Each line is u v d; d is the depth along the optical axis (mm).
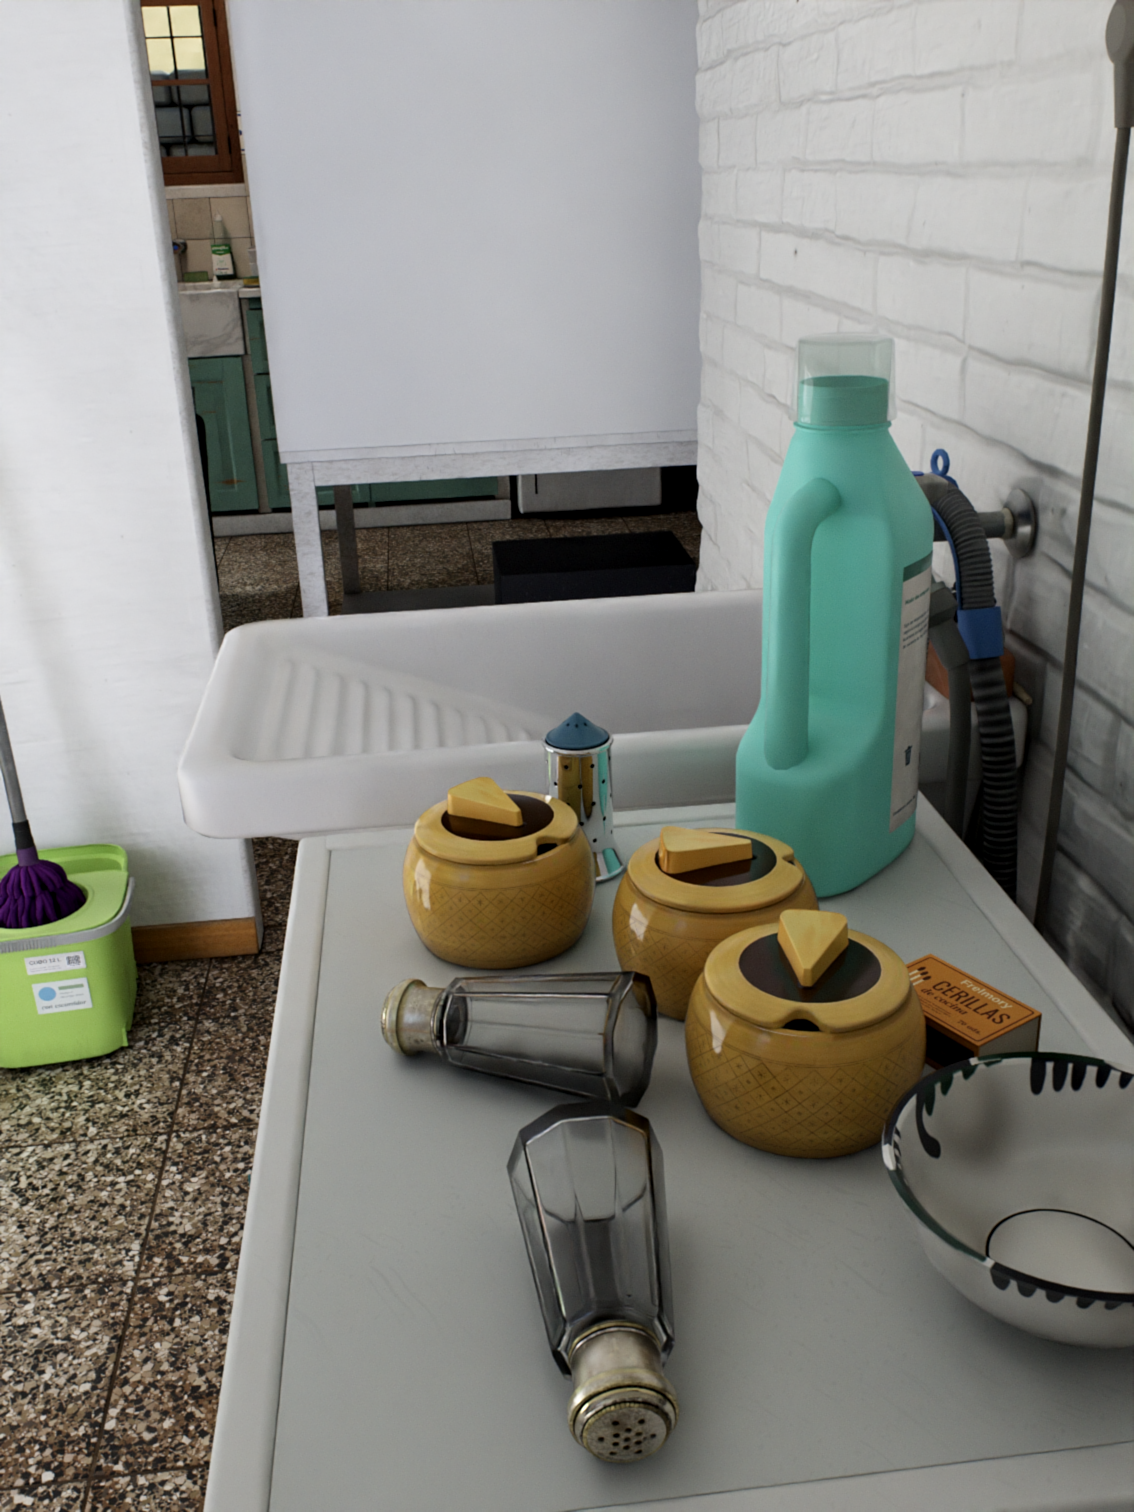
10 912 2203
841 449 850
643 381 2589
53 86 2058
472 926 838
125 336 2195
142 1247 1911
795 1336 586
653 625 1442
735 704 1477
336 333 2501
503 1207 665
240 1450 541
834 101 1560
